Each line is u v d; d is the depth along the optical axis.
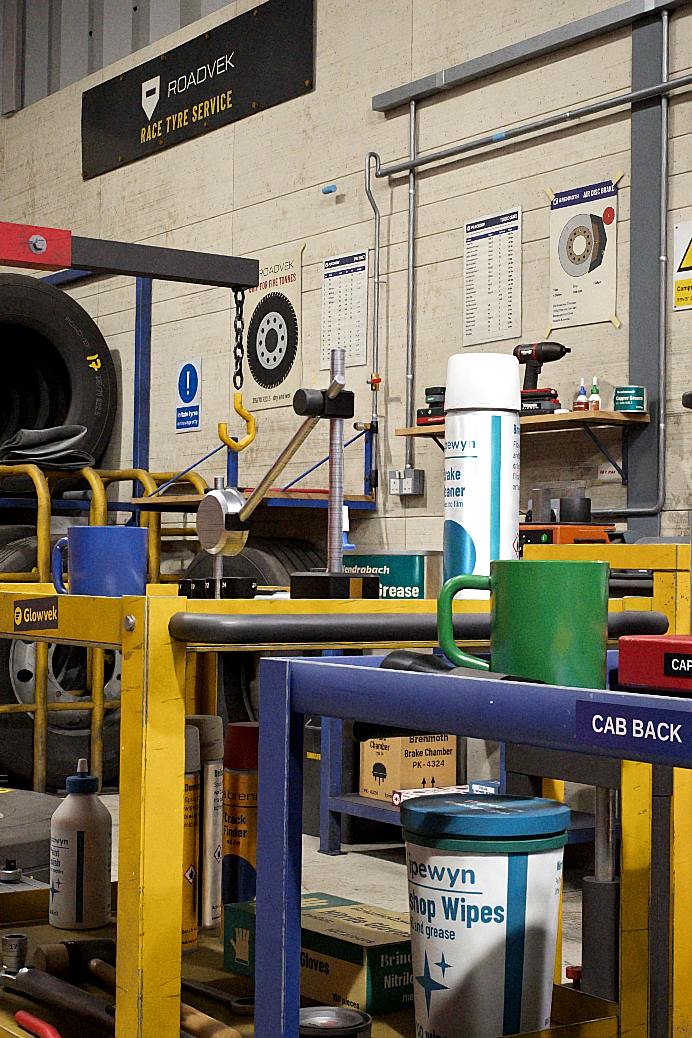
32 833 3.869
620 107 5.210
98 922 1.981
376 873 5.134
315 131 6.595
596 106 5.213
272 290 6.809
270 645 1.299
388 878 5.055
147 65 7.723
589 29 5.253
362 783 5.486
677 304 4.981
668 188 5.031
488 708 0.945
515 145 5.612
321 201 6.548
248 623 1.217
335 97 6.488
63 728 6.907
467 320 5.783
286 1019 1.139
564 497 5.368
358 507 6.154
